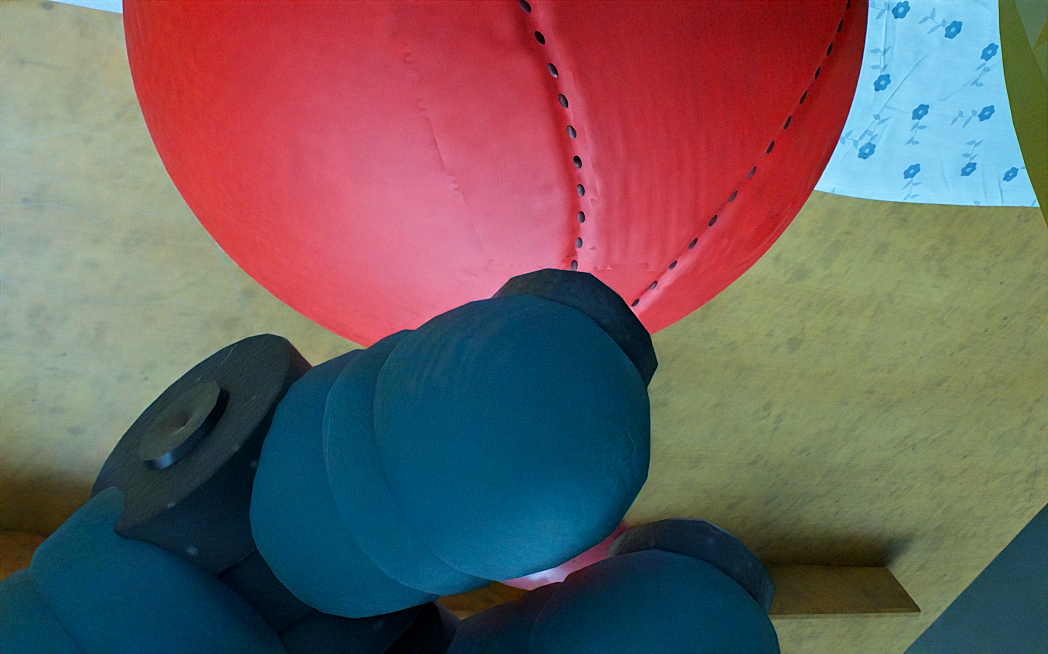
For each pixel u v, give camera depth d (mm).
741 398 282
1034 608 1251
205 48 113
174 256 186
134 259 183
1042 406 360
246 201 118
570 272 64
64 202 171
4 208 167
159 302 190
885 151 247
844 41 120
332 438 61
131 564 64
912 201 262
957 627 1146
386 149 109
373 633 68
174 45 116
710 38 108
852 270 270
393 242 114
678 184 113
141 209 178
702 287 125
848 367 295
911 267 280
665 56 107
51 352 187
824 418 305
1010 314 315
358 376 62
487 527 59
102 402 197
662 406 270
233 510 64
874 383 305
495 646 67
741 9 109
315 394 64
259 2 108
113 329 189
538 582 243
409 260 115
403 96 106
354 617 67
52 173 168
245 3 109
